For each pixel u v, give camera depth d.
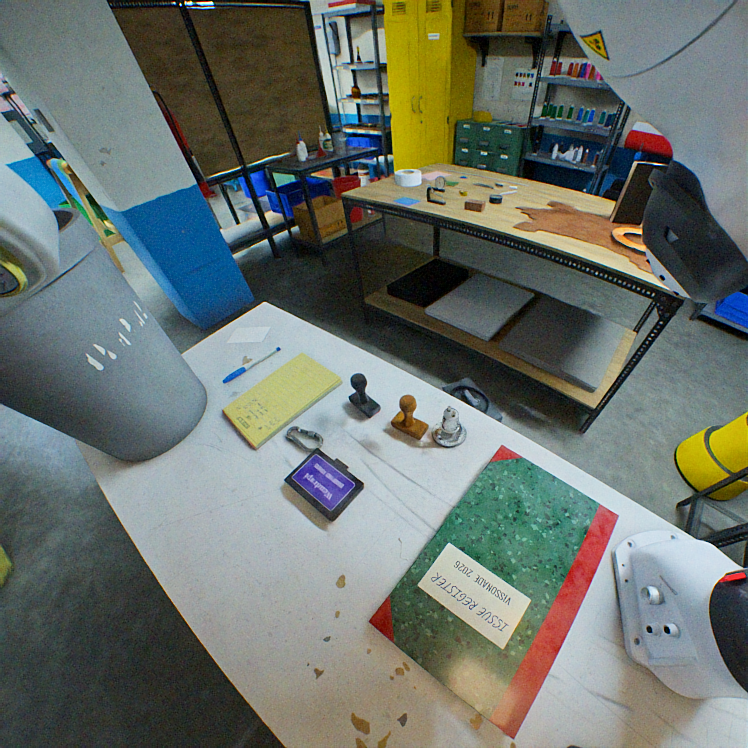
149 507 0.428
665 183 0.169
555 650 0.317
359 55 2.558
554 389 1.543
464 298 1.919
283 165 2.068
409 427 0.482
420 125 2.559
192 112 1.678
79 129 1.124
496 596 0.350
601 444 1.587
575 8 0.109
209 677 1.026
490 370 1.877
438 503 0.435
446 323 1.817
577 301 2.342
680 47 0.110
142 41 1.326
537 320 1.771
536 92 1.986
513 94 2.274
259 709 0.301
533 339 1.669
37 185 3.675
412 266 2.627
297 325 0.664
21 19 0.840
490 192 1.387
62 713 0.929
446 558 0.375
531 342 1.654
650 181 0.191
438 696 0.312
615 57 0.123
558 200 1.347
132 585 1.194
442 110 2.362
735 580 0.257
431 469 0.464
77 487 1.453
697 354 2.024
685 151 0.161
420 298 1.873
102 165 1.254
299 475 0.440
